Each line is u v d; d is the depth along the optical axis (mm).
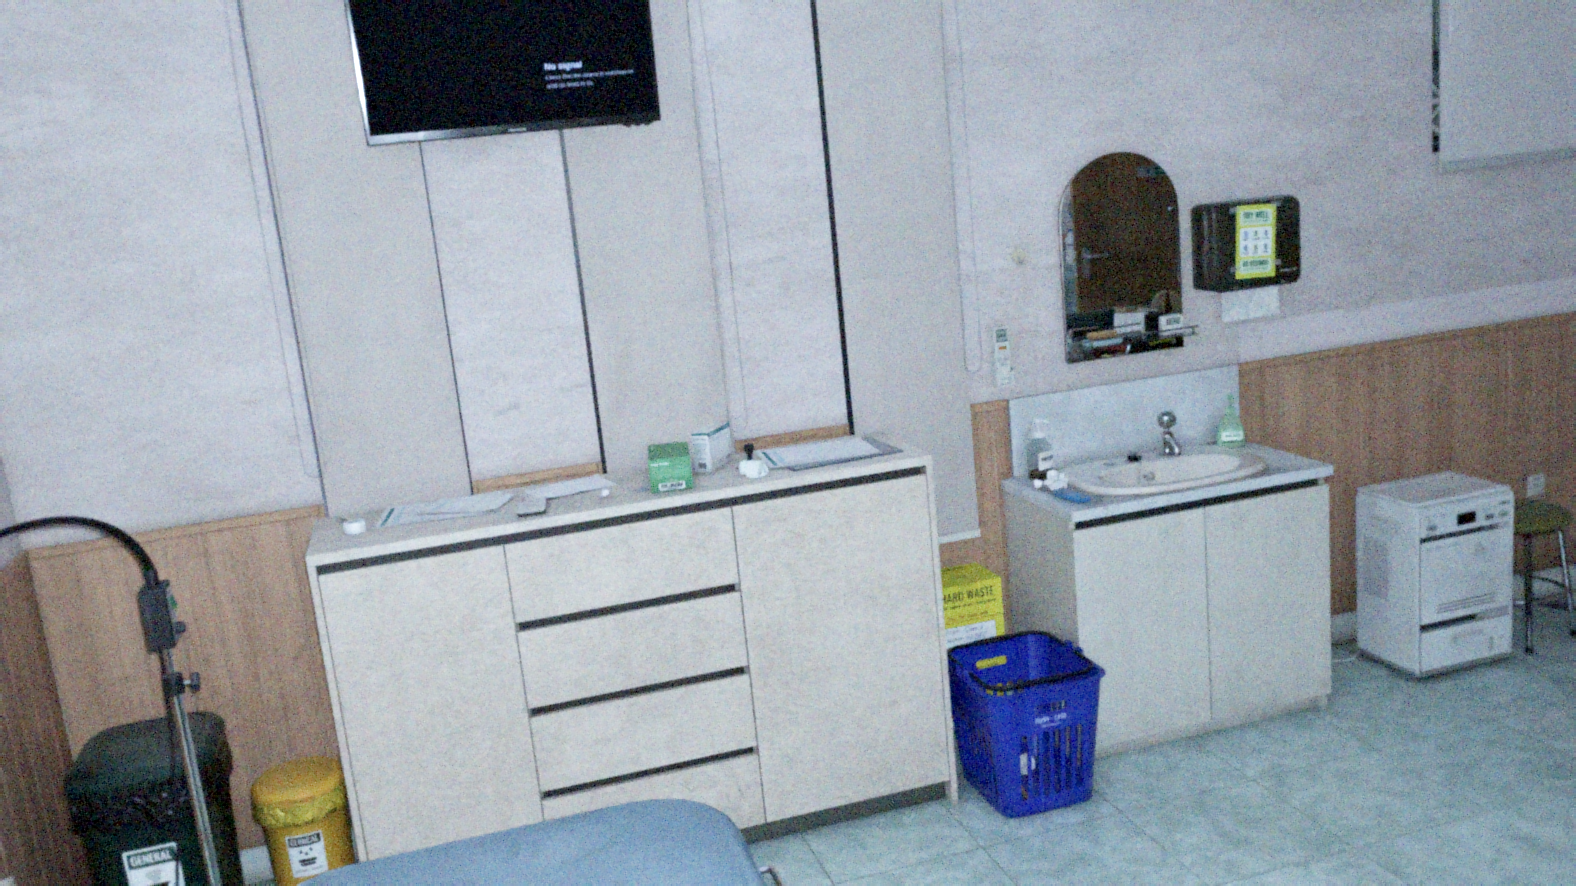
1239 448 4040
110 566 3294
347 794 3325
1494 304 4373
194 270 3242
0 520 3111
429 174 3359
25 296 3147
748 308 3656
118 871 2911
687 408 3627
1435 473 4246
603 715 3252
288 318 3322
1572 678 3973
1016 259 3855
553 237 3473
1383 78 4108
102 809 2864
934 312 3786
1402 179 4190
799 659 3376
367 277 3334
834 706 3427
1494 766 3496
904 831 3463
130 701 3362
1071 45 3795
